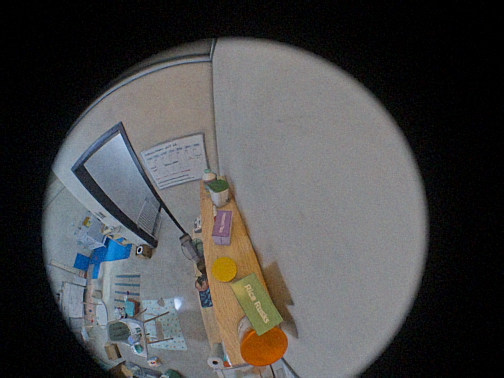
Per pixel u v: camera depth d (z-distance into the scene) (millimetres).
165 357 613
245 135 195
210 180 449
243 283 164
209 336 543
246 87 87
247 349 109
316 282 100
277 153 122
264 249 271
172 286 1452
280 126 89
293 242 144
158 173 753
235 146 291
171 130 488
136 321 620
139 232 1392
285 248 169
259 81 55
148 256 1660
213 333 563
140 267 1571
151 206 2088
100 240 1464
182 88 220
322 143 53
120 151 828
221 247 378
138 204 1578
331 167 57
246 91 96
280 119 82
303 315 120
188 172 871
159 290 1374
